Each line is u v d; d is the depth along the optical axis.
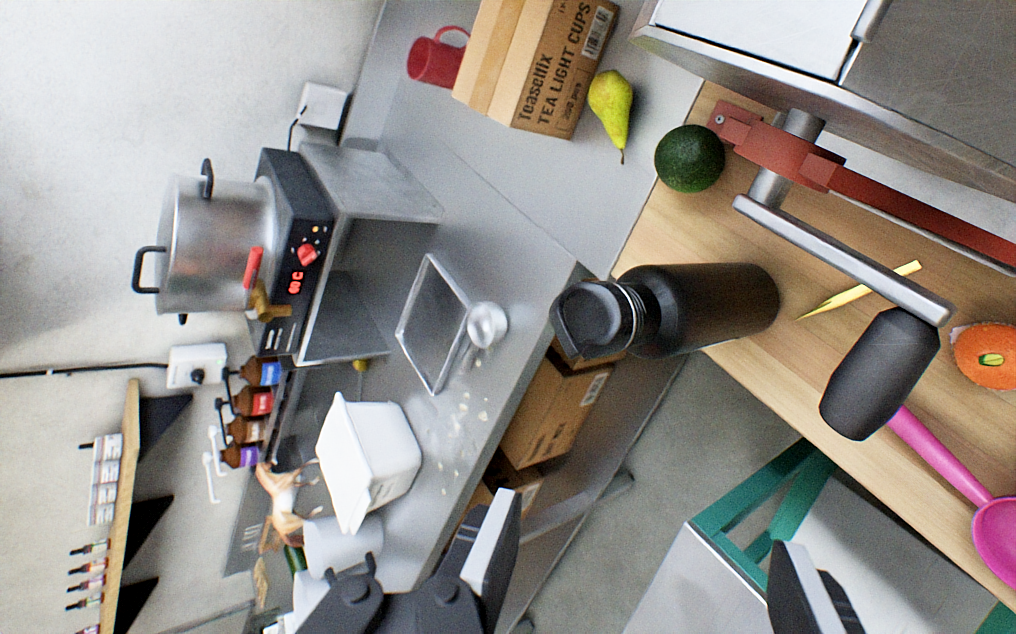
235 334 1.212
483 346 0.752
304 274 0.833
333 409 0.909
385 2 1.044
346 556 0.913
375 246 1.133
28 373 0.953
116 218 0.943
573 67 0.659
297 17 0.975
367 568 1.006
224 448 1.225
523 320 0.739
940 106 0.147
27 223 0.858
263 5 0.930
